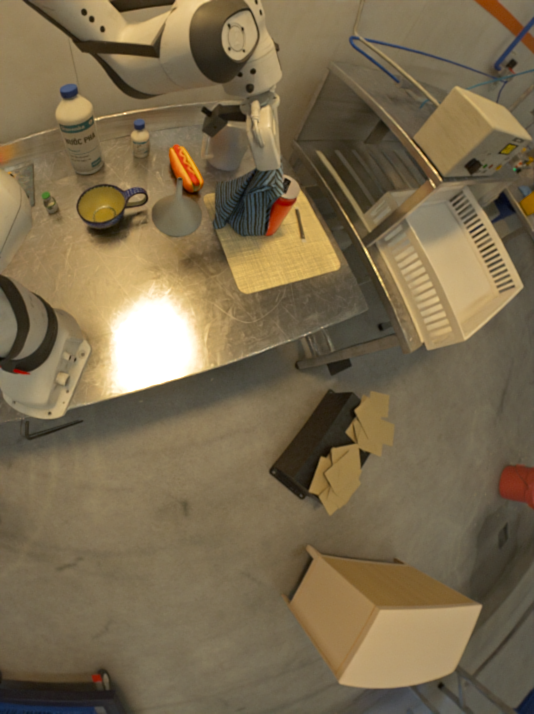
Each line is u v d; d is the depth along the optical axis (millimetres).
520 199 882
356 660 400
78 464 1167
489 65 610
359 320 1485
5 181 209
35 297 380
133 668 743
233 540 1062
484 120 292
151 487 1149
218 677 725
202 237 620
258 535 1071
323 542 1045
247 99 367
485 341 1474
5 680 610
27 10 376
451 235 788
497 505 1011
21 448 1169
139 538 1054
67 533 1037
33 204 632
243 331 550
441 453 1194
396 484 1144
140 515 1097
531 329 1540
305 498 1138
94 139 586
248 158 721
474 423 1253
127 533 1060
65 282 568
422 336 645
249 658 777
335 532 1063
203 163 703
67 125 518
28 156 676
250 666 753
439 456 1188
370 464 1194
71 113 498
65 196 647
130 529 1068
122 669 736
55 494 1104
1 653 692
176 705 635
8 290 311
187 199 594
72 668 711
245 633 849
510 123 315
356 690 601
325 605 680
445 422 1265
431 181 459
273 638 828
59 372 451
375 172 873
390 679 339
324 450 1016
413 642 396
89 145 587
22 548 980
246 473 1186
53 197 645
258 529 1083
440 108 371
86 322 542
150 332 541
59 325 439
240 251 610
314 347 1195
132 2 216
